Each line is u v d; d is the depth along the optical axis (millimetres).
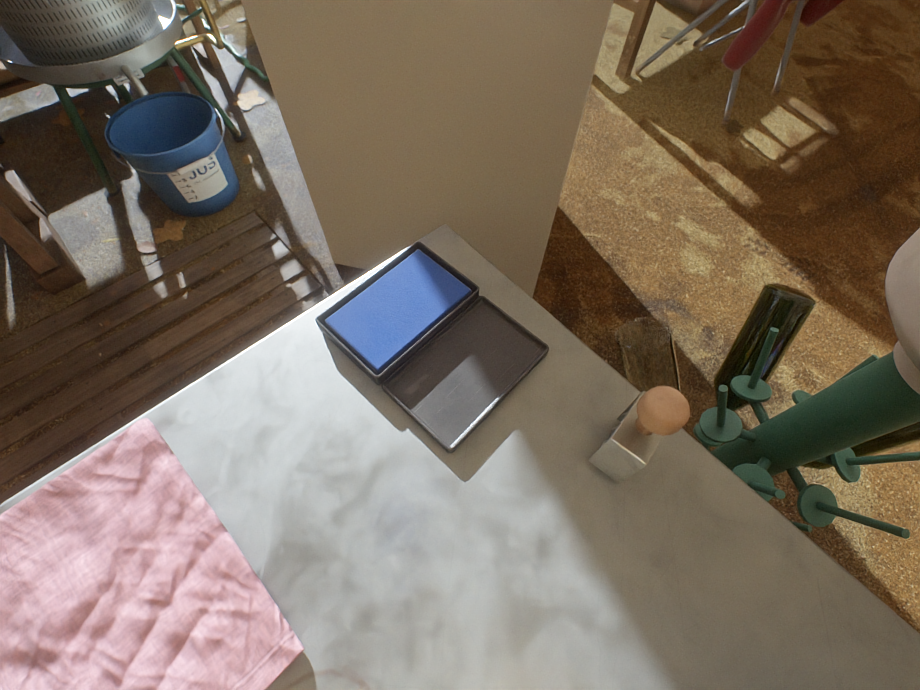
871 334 1348
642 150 1745
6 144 1643
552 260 1452
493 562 277
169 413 318
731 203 1612
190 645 247
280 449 308
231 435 311
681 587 274
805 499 588
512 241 1142
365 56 822
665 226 1544
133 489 286
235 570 263
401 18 752
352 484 298
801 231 1554
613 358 1277
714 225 1554
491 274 390
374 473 302
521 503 295
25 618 251
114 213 1491
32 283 1341
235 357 342
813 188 1667
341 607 263
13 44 1283
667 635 261
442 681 247
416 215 1144
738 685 250
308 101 932
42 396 1172
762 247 1510
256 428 315
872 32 2272
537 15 701
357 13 761
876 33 2269
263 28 822
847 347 1322
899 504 1099
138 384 1191
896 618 269
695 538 288
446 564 276
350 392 330
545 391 336
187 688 238
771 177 1690
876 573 1020
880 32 2275
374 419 321
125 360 1225
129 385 1189
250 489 294
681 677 251
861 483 1121
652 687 248
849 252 1512
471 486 300
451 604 265
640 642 259
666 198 1614
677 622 264
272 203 1538
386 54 809
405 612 262
